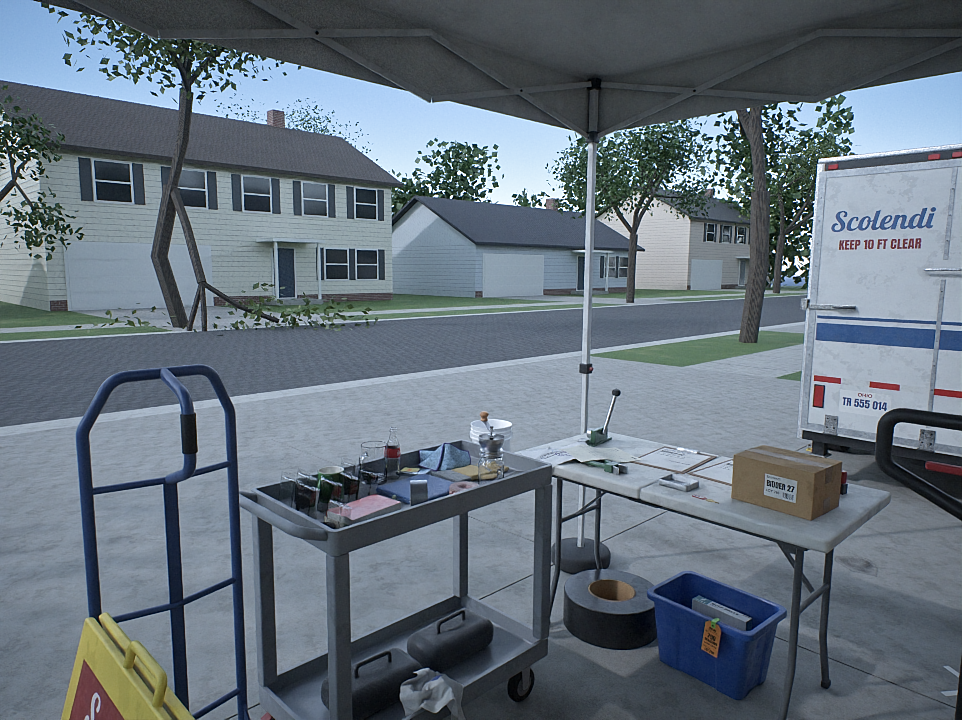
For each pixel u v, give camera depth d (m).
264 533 1.979
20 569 3.315
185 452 1.487
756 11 2.406
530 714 2.256
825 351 4.524
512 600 3.027
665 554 3.528
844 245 4.383
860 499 2.216
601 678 2.457
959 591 3.153
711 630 2.328
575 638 2.720
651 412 7.034
